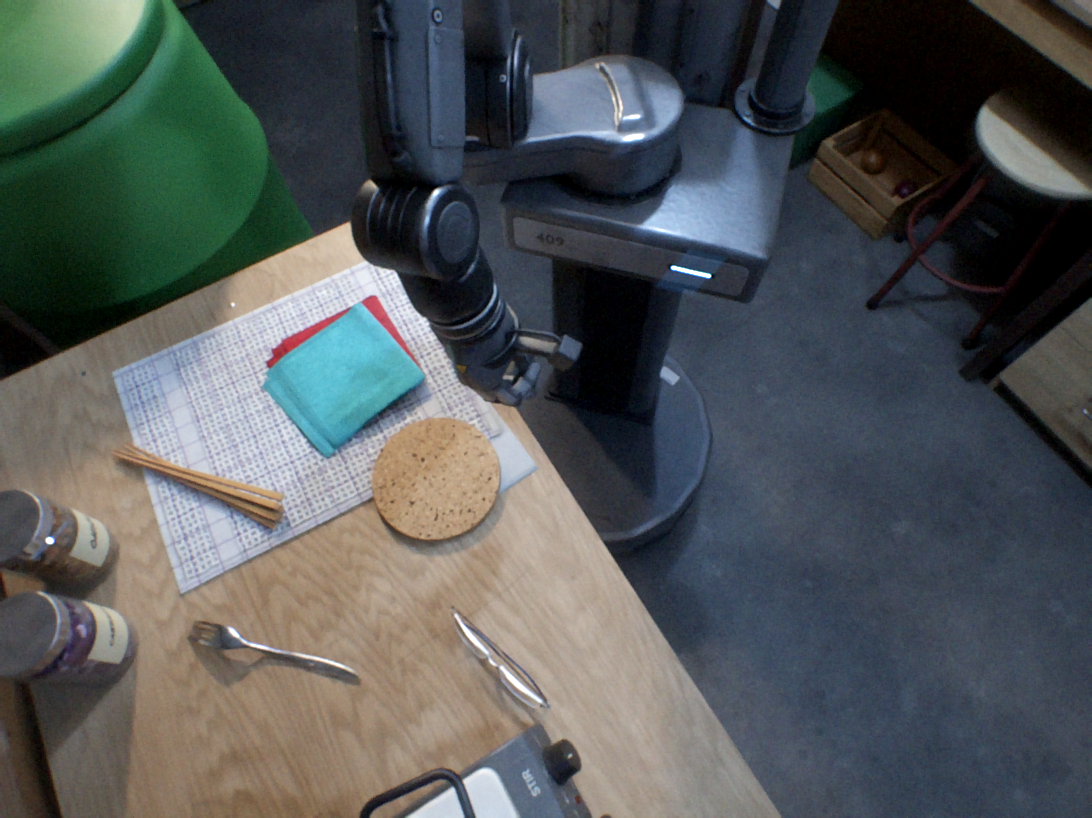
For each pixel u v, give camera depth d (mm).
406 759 668
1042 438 1726
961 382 1800
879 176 2105
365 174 2158
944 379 1804
